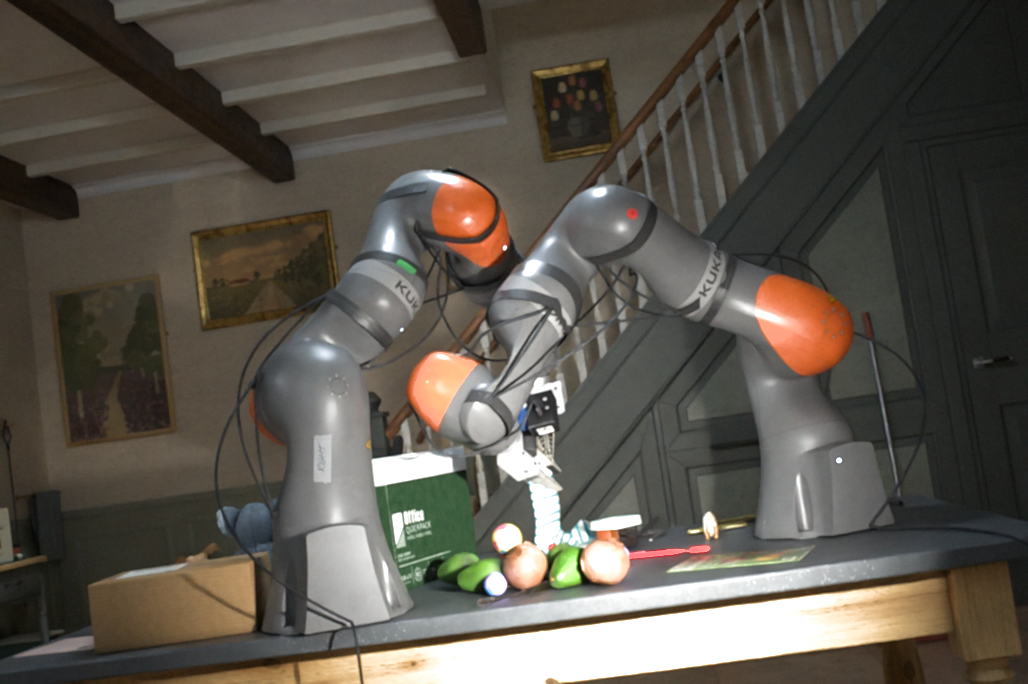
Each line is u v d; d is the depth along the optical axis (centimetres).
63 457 645.2
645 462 503.1
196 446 637.6
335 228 637.4
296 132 611.8
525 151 629.2
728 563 178.3
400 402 627.4
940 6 502.5
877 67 503.6
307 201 640.0
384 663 178.9
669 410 503.4
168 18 436.5
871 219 500.1
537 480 199.8
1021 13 498.6
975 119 496.8
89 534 640.1
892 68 502.9
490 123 631.0
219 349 639.8
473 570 186.2
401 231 196.0
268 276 638.0
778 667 438.8
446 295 197.3
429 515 216.7
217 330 640.6
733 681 427.3
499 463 193.1
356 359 190.3
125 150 592.2
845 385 496.7
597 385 507.3
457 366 180.0
